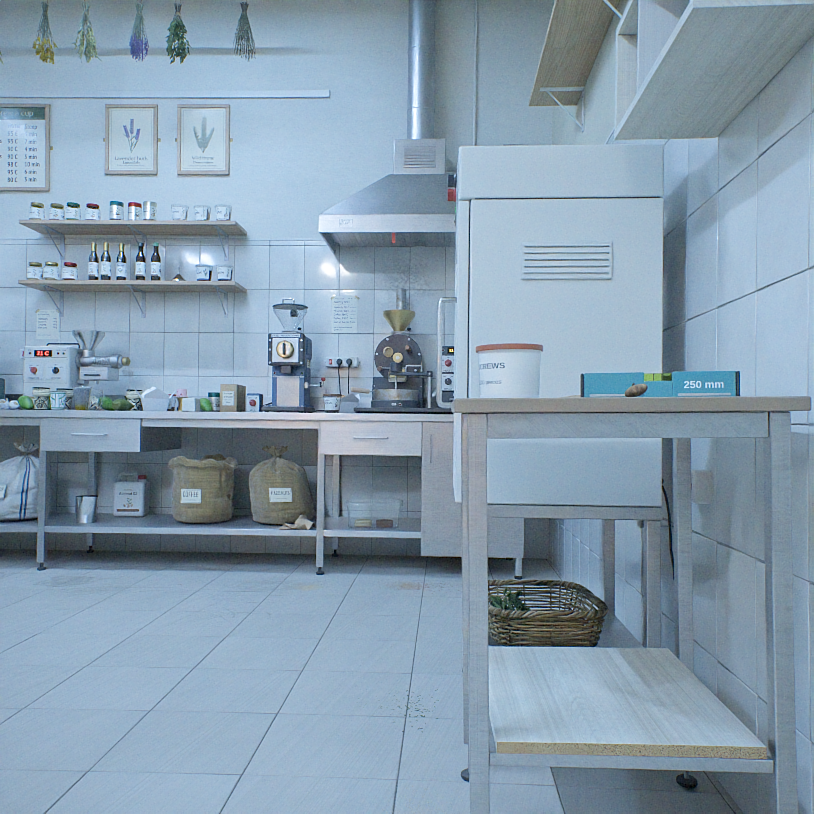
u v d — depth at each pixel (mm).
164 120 4357
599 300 1792
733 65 1321
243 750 1725
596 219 1796
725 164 1594
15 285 4382
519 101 4256
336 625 2778
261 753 1710
